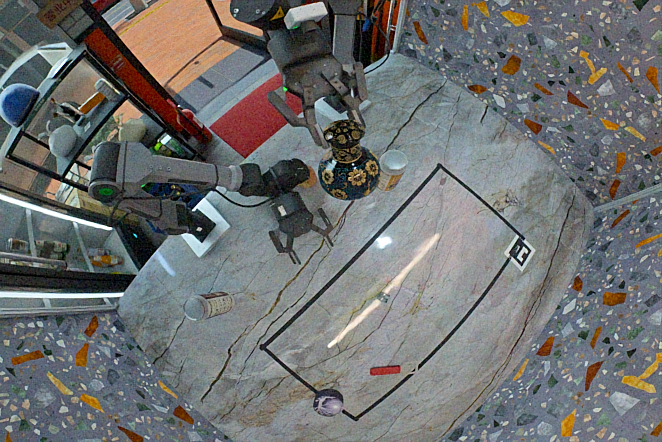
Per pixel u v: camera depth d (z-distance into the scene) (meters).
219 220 0.645
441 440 0.453
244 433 0.484
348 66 0.275
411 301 0.588
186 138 1.718
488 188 0.661
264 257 0.632
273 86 1.803
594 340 0.317
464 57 0.641
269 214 0.663
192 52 2.084
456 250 0.617
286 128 0.737
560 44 0.341
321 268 0.620
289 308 0.595
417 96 0.758
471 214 0.642
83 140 0.743
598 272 0.456
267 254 0.634
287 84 0.260
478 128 0.718
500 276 0.591
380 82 0.779
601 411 0.156
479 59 0.604
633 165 0.369
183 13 2.550
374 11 1.143
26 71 0.762
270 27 0.208
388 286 0.601
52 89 0.415
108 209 1.250
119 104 0.796
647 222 0.322
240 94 1.810
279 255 0.632
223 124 1.720
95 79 1.679
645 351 0.156
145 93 1.127
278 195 0.503
